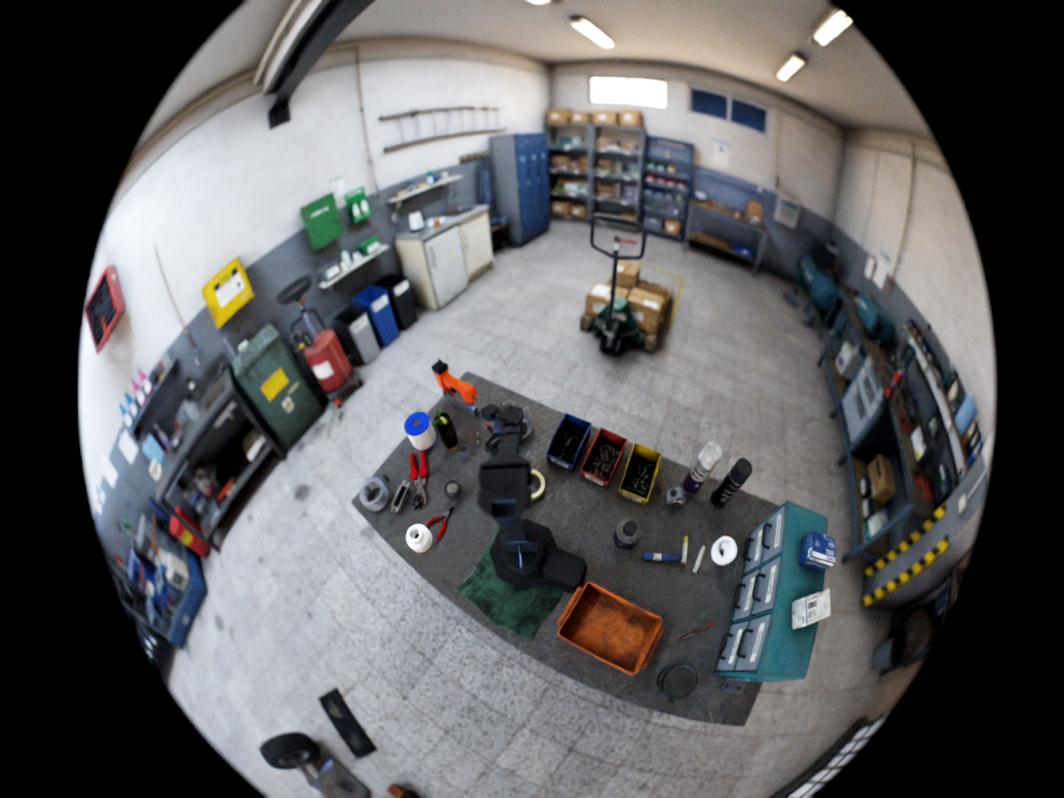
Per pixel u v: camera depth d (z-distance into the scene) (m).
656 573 0.756
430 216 3.385
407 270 3.267
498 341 2.947
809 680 0.630
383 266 3.062
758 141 2.929
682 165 4.086
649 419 2.203
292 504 1.744
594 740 0.820
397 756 0.666
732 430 2.059
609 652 0.611
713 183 3.979
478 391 1.306
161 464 0.826
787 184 3.062
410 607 1.355
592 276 3.836
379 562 1.529
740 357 2.642
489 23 1.760
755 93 2.330
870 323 1.494
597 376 2.546
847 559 1.041
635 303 2.593
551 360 2.712
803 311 3.360
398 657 1.135
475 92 2.937
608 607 0.702
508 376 2.600
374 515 0.916
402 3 0.874
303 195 1.819
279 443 2.158
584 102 4.150
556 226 5.455
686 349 2.747
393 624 1.270
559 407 2.337
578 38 2.361
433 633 1.262
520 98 3.695
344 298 2.735
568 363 2.674
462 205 3.616
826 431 1.896
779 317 3.194
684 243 4.893
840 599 0.912
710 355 2.675
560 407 2.336
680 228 4.908
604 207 5.518
